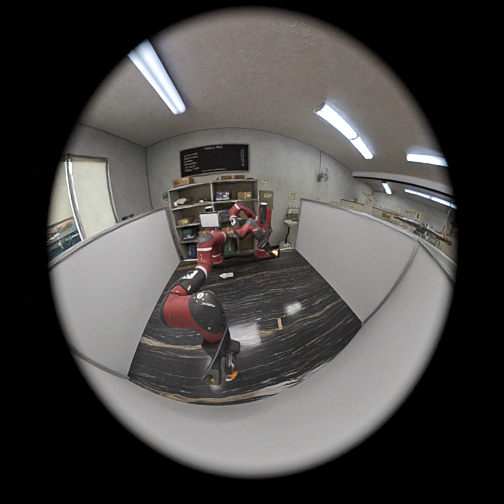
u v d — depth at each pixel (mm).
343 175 2528
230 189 2115
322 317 554
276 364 355
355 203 2350
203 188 1953
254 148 1832
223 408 139
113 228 249
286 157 2041
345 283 628
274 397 190
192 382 228
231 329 547
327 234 847
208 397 185
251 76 432
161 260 779
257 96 751
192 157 1581
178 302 183
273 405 129
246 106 956
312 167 2253
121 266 306
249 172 2053
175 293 221
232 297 782
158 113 536
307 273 1004
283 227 2848
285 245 2675
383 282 291
